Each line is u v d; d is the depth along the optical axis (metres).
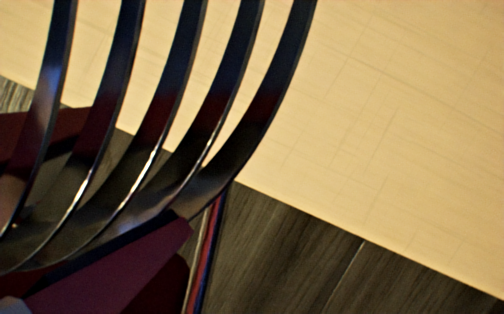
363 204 0.556
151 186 0.176
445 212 0.558
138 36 0.143
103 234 0.187
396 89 0.533
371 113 0.538
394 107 0.536
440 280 1.433
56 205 0.161
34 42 0.525
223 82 0.162
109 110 0.149
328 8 0.518
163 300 0.703
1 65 0.529
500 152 0.545
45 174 0.174
